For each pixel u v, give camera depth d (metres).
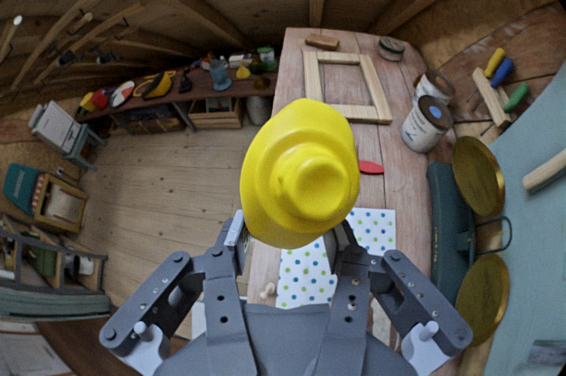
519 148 0.214
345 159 0.074
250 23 1.097
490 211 0.268
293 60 0.632
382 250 0.403
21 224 0.852
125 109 1.318
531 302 0.117
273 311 0.065
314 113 0.098
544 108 0.118
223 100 1.537
